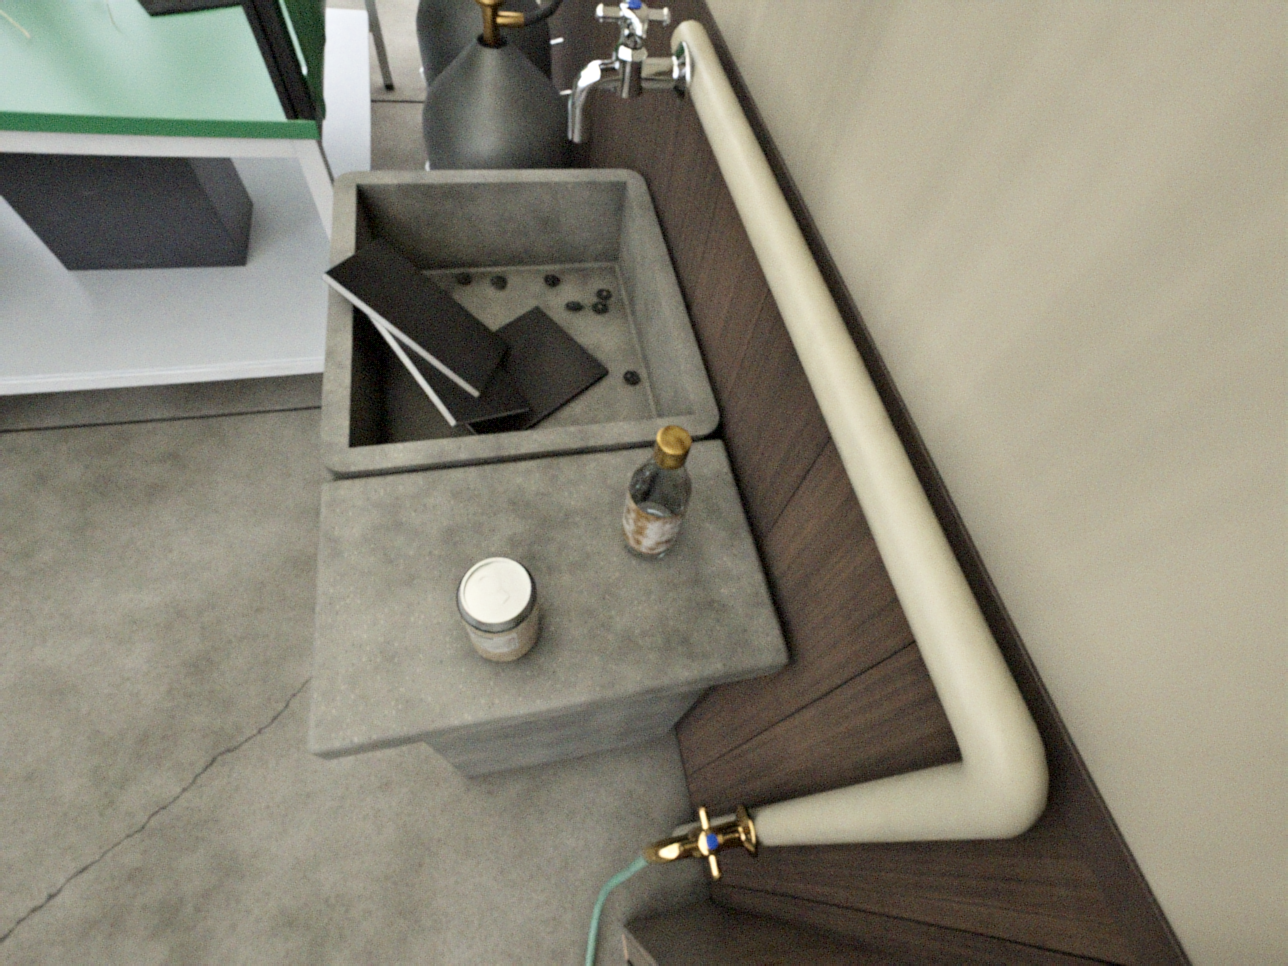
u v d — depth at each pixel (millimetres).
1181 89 250
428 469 705
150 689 1226
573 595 647
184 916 1066
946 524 405
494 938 1099
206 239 1418
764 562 723
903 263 422
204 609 1312
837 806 497
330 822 1153
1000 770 320
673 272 900
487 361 899
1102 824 318
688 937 852
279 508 1443
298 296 1470
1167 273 260
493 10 1154
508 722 605
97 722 1189
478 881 1136
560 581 653
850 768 574
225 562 1366
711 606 660
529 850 1170
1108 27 274
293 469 1497
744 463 750
